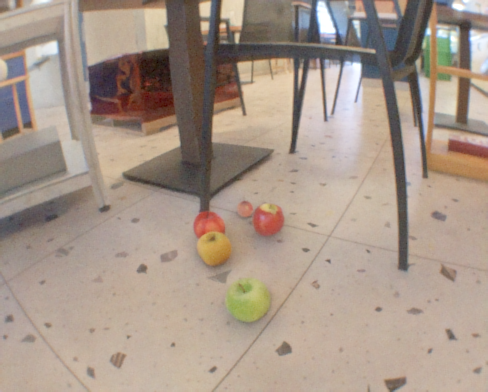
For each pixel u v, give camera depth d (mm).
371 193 915
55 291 574
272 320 510
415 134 1484
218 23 614
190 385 391
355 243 695
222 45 674
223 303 556
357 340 446
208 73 672
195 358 440
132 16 2875
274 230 723
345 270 614
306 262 651
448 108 2206
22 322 473
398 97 2614
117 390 370
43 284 592
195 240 755
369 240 700
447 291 505
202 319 520
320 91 2916
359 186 965
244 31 1720
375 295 536
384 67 459
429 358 378
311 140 1436
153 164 1221
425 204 824
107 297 569
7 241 759
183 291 590
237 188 1011
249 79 4345
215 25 610
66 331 472
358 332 462
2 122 2387
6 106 2386
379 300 522
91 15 3232
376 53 456
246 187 1013
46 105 4871
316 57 566
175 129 1818
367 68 3152
